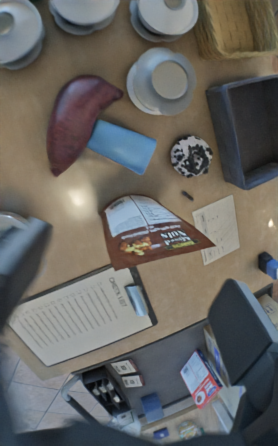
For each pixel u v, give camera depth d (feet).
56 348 1.812
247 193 1.773
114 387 2.240
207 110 1.450
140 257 1.002
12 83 1.102
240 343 0.243
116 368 2.338
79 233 1.525
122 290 1.762
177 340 2.441
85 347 1.887
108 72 1.218
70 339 1.812
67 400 2.194
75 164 1.363
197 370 2.461
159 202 1.571
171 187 1.582
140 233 1.139
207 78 1.370
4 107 1.137
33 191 1.350
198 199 1.671
